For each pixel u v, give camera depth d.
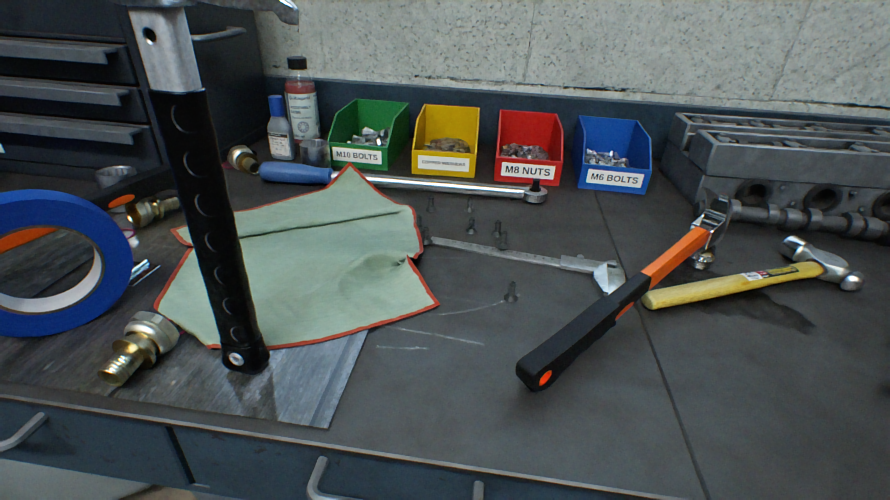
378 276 0.488
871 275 0.538
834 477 0.312
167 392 0.348
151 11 0.228
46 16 0.555
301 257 0.515
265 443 0.370
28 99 0.615
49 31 0.565
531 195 0.659
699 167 0.668
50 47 0.546
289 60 0.787
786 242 0.554
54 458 0.432
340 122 0.794
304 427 0.329
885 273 0.543
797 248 0.542
